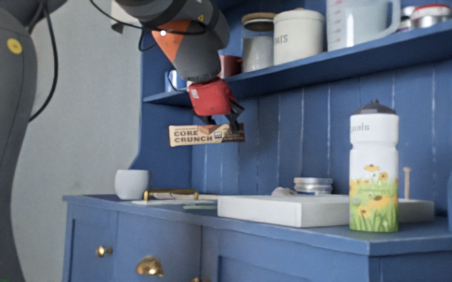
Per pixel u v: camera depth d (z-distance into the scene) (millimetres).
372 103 750
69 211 1563
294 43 1150
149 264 1076
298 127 1352
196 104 1303
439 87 1028
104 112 1787
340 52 993
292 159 1364
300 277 742
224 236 889
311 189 1125
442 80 1024
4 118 560
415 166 1060
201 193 1728
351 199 740
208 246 928
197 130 1326
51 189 1684
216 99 1264
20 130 591
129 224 1210
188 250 984
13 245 608
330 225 769
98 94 1780
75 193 1723
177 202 1217
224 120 1641
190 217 962
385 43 908
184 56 1182
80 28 1762
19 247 1629
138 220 1172
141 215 1161
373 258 640
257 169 1487
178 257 1013
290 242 750
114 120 1804
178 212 1000
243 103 1562
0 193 584
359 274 645
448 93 1012
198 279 900
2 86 549
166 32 1079
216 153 1668
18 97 570
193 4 1065
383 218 712
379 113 729
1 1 680
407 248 655
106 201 1304
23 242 1635
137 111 1850
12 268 588
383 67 1099
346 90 1224
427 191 1035
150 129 1720
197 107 1308
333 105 1255
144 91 1716
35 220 1655
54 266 1680
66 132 1717
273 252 780
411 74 1082
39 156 1670
